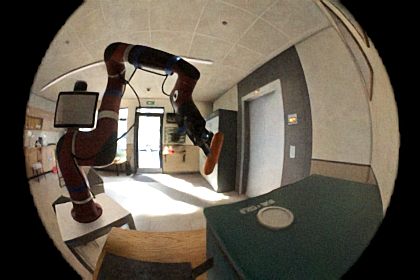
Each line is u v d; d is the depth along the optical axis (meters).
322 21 0.340
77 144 0.209
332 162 0.755
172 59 0.346
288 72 1.254
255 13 0.692
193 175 3.902
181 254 0.214
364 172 0.347
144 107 3.524
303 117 1.136
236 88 2.686
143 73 1.987
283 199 0.134
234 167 2.665
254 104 2.260
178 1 0.551
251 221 0.098
